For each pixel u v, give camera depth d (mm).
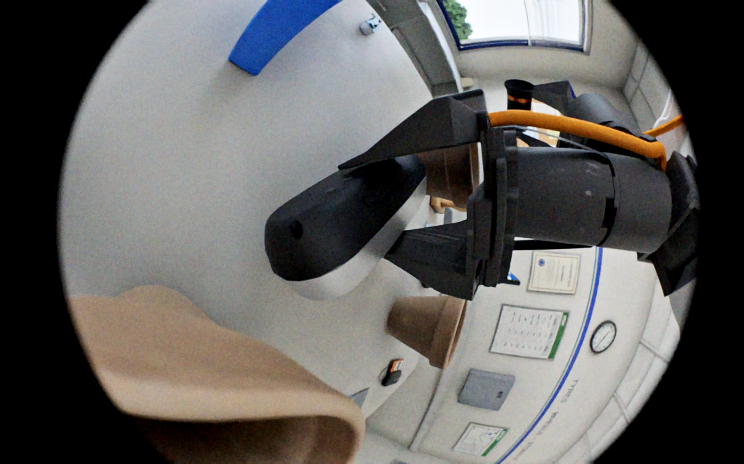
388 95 212
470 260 84
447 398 1260
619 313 573
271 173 108
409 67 260
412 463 962
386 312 248
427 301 240
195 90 55
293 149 119
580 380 609
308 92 120
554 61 854
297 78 109
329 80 134
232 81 71
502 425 863
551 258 1070
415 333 214
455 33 1086
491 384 1031
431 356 187
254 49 60
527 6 468
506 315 1191
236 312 89
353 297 186
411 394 1455
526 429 695
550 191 66
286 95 105
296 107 114
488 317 1278
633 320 430
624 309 544
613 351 486
